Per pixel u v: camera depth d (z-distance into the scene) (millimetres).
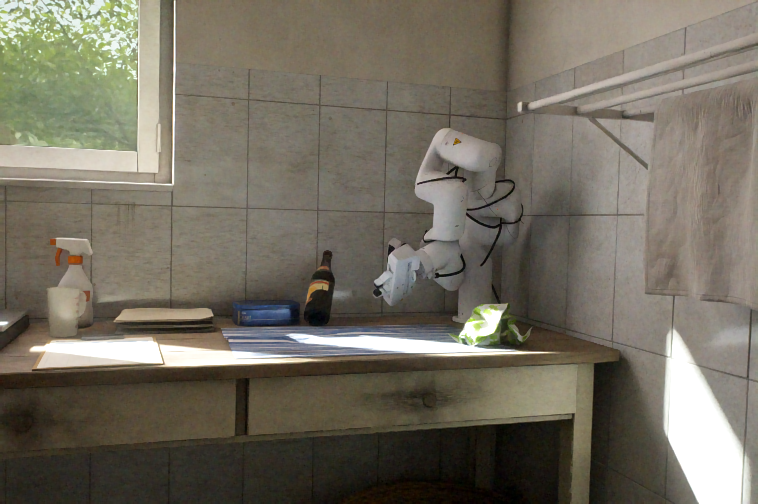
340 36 2022
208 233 1938
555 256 1914
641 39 1579
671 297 1479
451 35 2125
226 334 1688
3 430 1254
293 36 1981
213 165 1933
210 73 1918
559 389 1598
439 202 1775
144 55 1984
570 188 1849
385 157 2084
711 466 1367
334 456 2081
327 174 2031
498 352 1545
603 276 1706
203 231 1934
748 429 1283
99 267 1857
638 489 1574
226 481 1988
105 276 1863
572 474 1638
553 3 1936
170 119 2035
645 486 1552
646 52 1562
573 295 1829
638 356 1579
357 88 2045
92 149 1958
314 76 2005
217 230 1945
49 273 1821
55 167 1929
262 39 1955
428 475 2177
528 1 2068
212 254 1944
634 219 1596
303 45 1991
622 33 1644
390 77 2074
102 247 1857
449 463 2196
